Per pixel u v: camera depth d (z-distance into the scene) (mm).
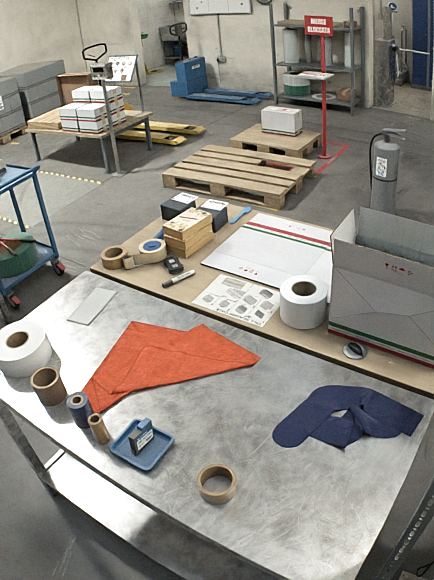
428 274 1186
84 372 1478
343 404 1289
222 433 1257
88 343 1584
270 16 5675
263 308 1650
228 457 1194
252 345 1514
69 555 1782
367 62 5783
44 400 1356
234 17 6452
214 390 1381
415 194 4045
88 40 8248
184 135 5677
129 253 2006
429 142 5088
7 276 3185
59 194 4662
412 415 1226
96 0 7562
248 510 1066
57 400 1369
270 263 1845
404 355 1393
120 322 1657
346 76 6087
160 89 7874
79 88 4923
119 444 1244
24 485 2076
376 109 6161
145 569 1728
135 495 1129
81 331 1636
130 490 1133
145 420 1216
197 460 1195
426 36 6527
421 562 1607
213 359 1477
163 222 2190
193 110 6551
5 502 1996
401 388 1310
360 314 1405
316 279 1577
